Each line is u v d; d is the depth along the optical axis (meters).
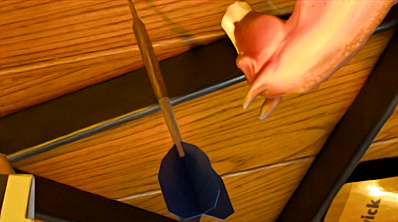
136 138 0.710
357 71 0.735
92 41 0.625
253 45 0.456
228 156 0.762
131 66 0.654
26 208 0.228
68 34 0.614
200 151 0.515
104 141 0.701
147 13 0.623
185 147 0.525
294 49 0.445
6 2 0.580
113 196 0.753
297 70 0.445
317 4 0.449
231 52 0.653
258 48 0.454
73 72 0.641
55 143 0.635
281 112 0.742
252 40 0.458
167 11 0.627
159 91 0.545
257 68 0.452
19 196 0.231
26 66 0.625
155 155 0.732
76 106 0.645
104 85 0.651
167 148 0.730
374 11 0.447
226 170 0.774
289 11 0.663
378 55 0.729
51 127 0.639
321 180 0.793
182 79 0.647
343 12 0.444
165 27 0.637
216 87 0.644
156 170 0.746
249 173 0.787
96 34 0.622
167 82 0.647
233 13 0.474
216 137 0.739
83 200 0.726
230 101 0.713
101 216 0.731
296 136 0.771
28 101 0.647
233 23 0.470
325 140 0.787
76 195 0.723
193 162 0.519
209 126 0.727
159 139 0.719
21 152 0.632
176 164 0.521
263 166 0.789
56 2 0.592
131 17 0.621
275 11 0.658
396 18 0.654
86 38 0.622
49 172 0.707
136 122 0.697
